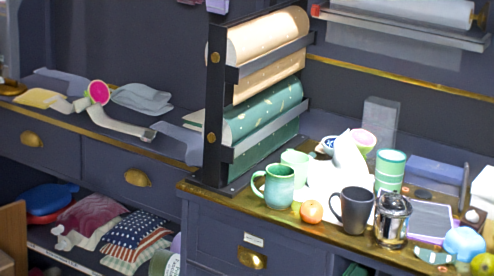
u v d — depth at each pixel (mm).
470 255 1878
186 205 2189
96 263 2773
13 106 2710
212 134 2072
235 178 2170
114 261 2759
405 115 2383
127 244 2679
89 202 2928
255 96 2263
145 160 2459
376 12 2330
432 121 2341
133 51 2864
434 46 2262
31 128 2704
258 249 2100
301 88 2482
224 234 2149
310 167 2297
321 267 2001
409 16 2168
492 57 2182
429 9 2121
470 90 2238
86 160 2600
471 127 2282
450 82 2264
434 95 2318
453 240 1903
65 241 2805
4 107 2740
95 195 2985
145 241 2770
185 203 2189
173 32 2745
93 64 2986
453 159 2316
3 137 2795
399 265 1852
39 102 2705
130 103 2754
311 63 2510
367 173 2219
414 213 2098
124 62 2901
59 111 2672
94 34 2945
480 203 2121
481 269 1768
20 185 3061
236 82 2000
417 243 1953
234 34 2040
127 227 2724
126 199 2555
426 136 2364
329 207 1992
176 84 2796
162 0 2736
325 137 2451
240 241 2126
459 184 2214
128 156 2493
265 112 2256
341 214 1965
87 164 2602
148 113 2716
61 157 2660
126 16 2840
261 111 2236
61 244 2798
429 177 2252
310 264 2022
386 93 2398
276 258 2075
